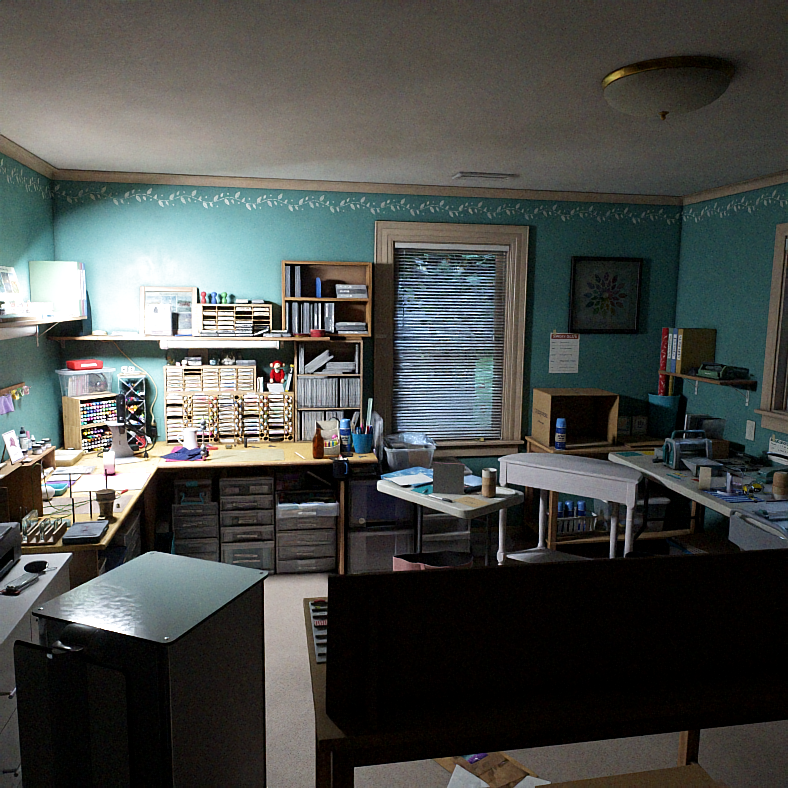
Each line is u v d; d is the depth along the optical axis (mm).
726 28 1802
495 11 1715
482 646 1429
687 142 3078
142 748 1636
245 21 1797
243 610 1873
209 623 1726
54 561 2315
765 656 1585
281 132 2991
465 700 1472
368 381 4456
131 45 1980
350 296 4214
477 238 4441
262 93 2426
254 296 4253
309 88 2362
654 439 4553
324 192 4242
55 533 2482
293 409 4253
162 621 1654
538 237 4527
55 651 1523
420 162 3601
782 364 3829
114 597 1783
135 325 4152
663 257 4705
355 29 1841
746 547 2884
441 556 3623
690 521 4636
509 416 4650
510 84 2290
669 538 4117
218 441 4198
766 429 3914
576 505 4846
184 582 1883
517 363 4605
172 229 4114
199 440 4249
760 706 1561
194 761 1701
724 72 2067
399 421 4545
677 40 1889
